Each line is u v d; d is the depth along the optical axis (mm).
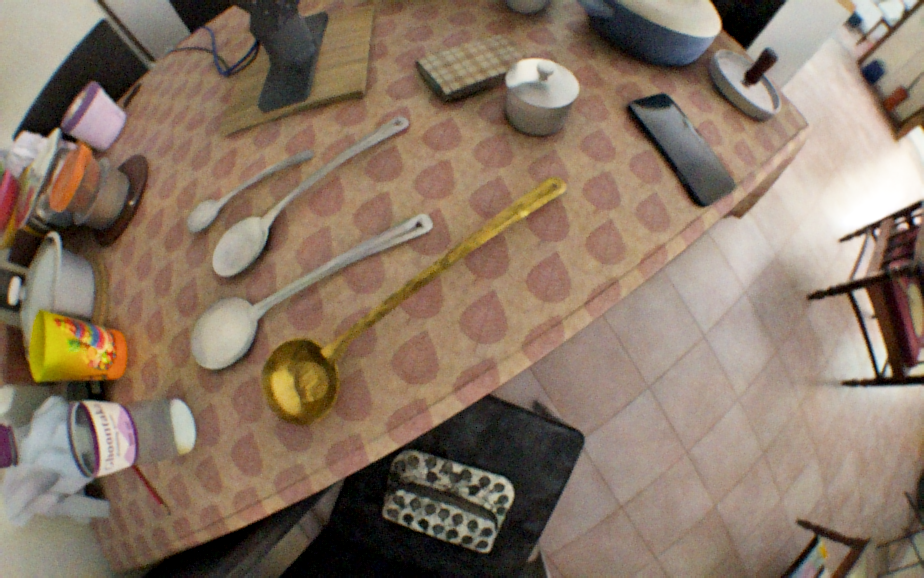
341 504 494
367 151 307
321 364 259
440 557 472
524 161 304
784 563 758
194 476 232
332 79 319
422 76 331
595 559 840
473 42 328
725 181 294
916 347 522
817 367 967
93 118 269
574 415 955
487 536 461
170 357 259
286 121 320
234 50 363
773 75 700
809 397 939
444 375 261
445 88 305
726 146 316
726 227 1100
